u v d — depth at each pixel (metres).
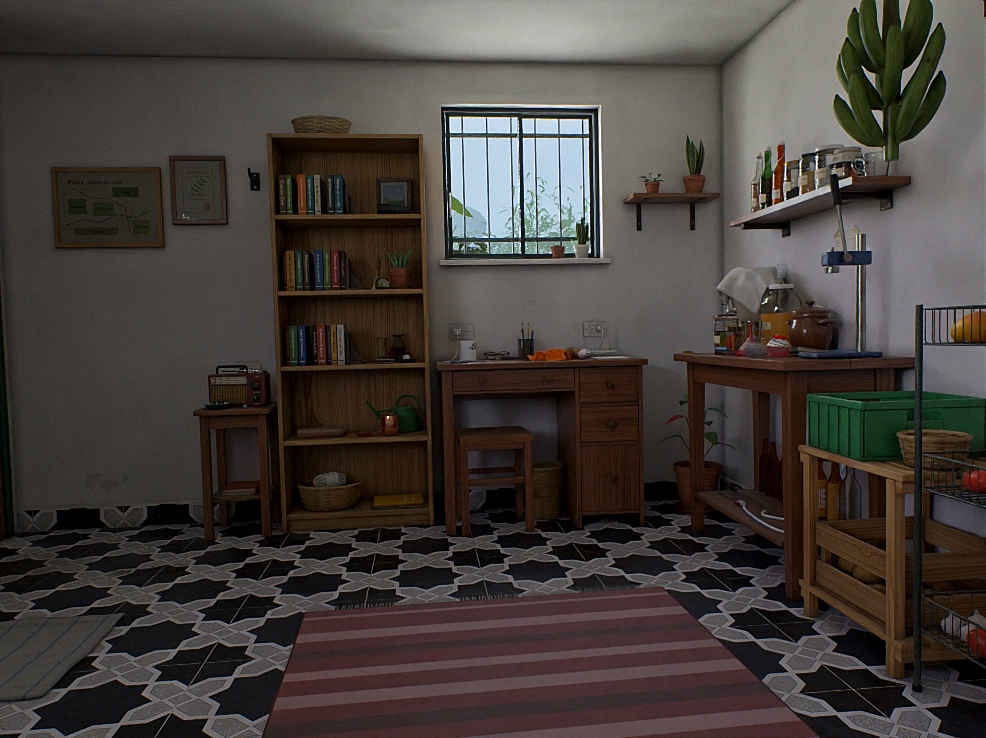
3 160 3.420
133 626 2.306
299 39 3.304
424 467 3.689
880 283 2.520
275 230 3.308
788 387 2.357
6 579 2.802
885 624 1.916
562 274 3.728
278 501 3.552
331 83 3.560
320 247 3.581
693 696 1.771
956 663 1.927
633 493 3.342
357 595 2.534
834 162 2.499
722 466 3.870
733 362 2.656
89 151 3.458
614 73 3.706
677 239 3.783
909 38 1.905
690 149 3.644
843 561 2.155
